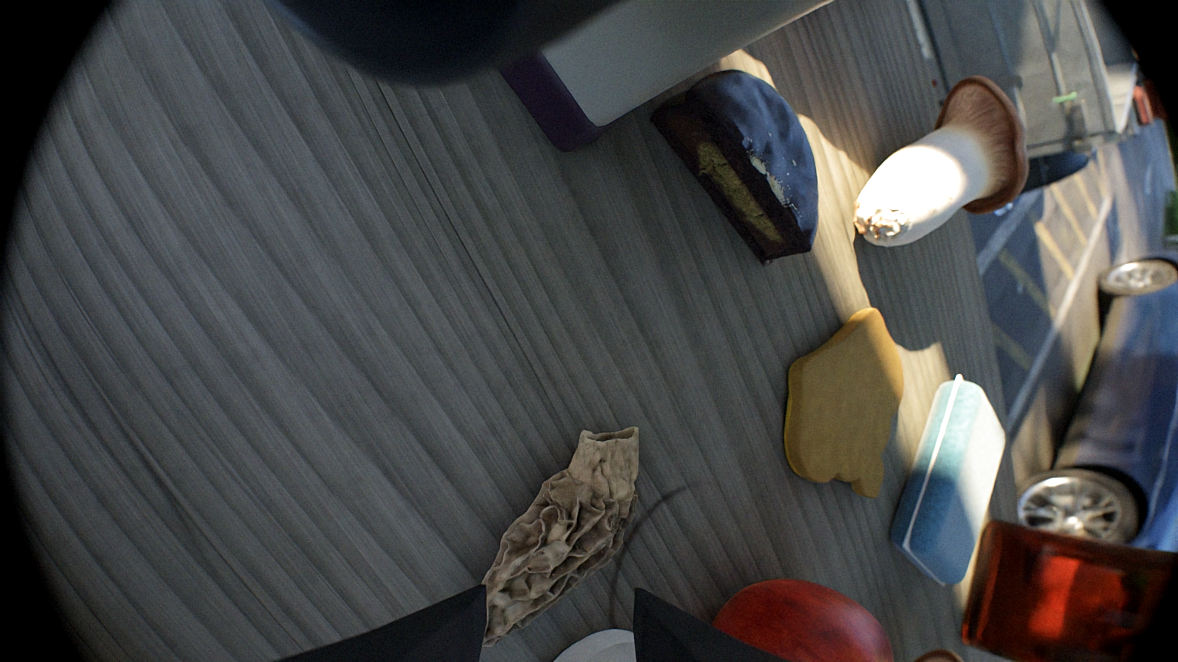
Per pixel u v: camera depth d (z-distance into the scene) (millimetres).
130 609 98
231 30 107
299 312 119
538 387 154
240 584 112
